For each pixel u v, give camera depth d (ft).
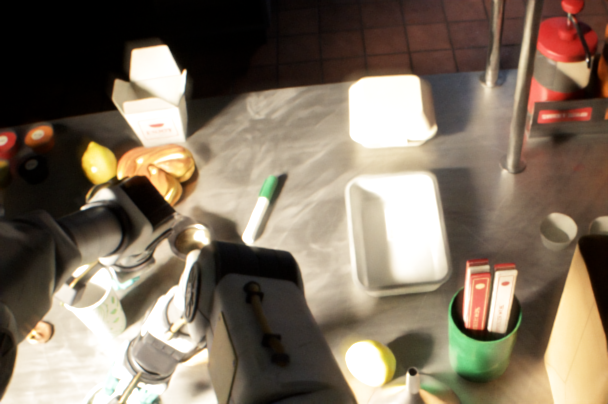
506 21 9.317
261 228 4.202
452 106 4.687
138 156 4.233
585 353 3.101
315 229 4.208
